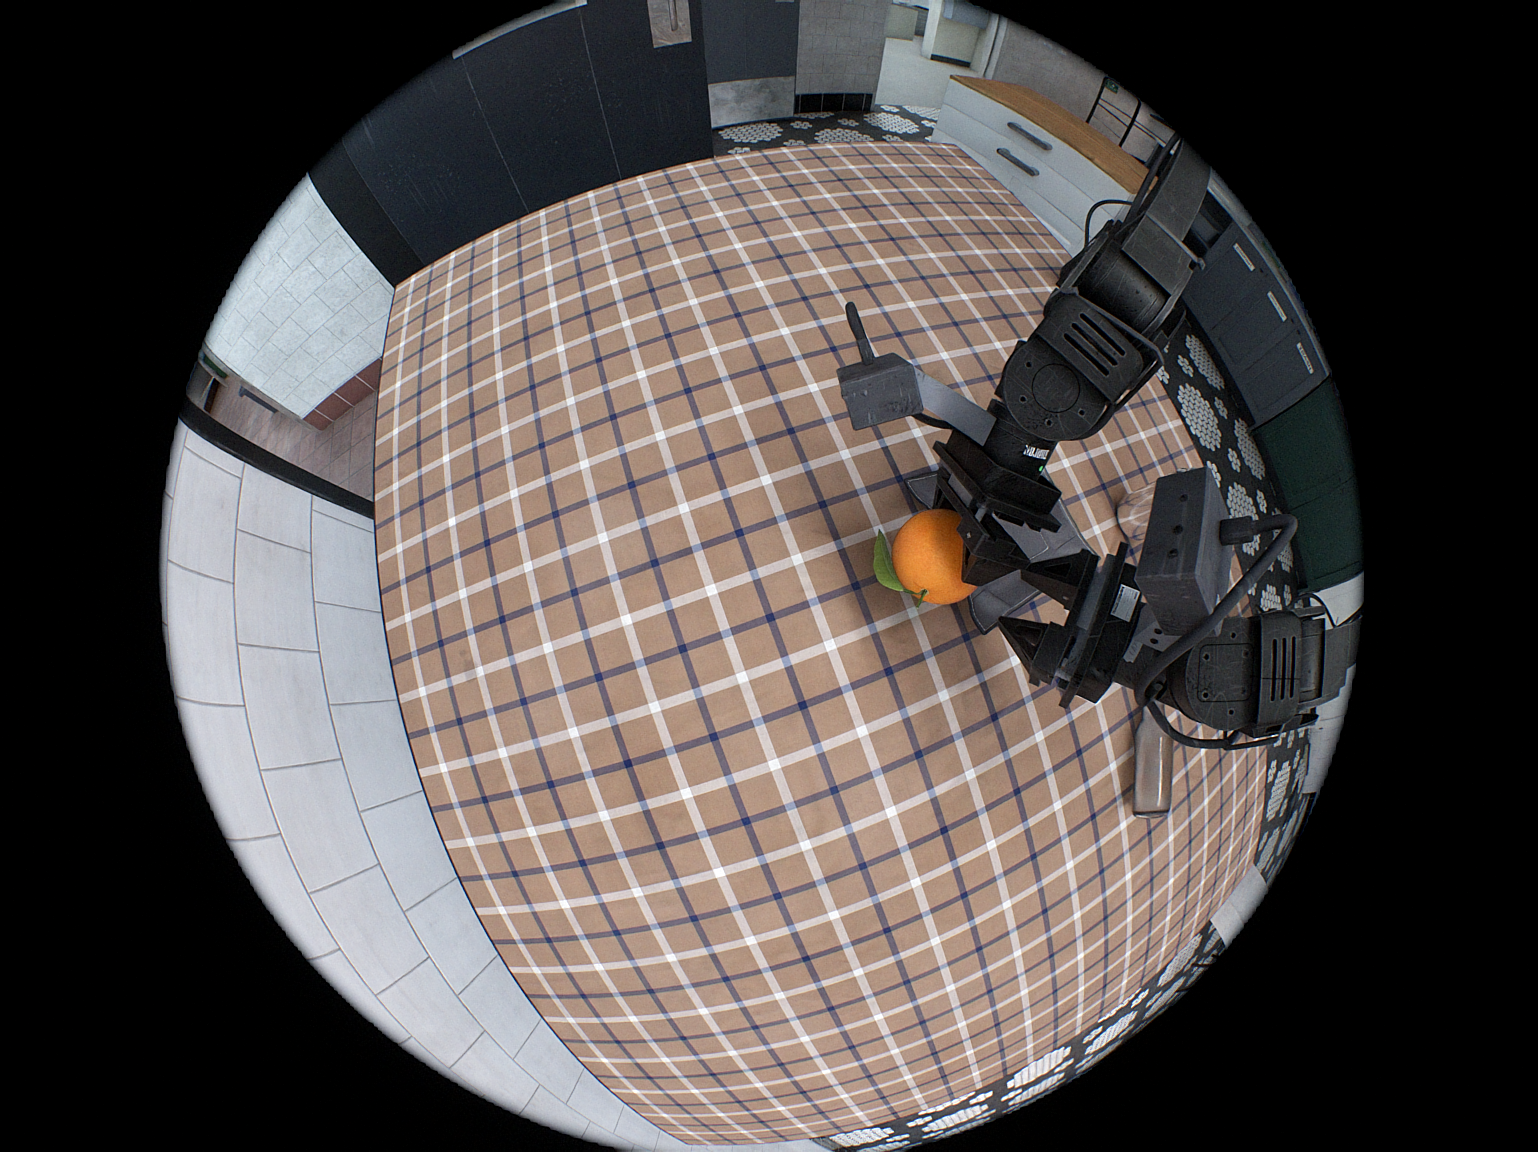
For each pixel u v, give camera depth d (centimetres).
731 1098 30.6
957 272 54.8
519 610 44.7
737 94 150.0
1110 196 73.9
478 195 78.9
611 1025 34.0
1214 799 38.3
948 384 50.3
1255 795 37.3
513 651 43.8
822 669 43.6
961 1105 72.1
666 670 43.5
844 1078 31.7
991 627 41.5
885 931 37.5
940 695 42.9
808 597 45.0
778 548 46.0
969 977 35.5
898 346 51.4
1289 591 120.0
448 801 40.0
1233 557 46.0
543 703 42.7
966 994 34.8
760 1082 31.7
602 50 50.3
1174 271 15.0
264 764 24.4
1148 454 49.0
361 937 24.2
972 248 56.2
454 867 38.2
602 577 45.4
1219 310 120.5
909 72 211.1
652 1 36.0
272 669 31.4
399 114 35.4
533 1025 39.4
